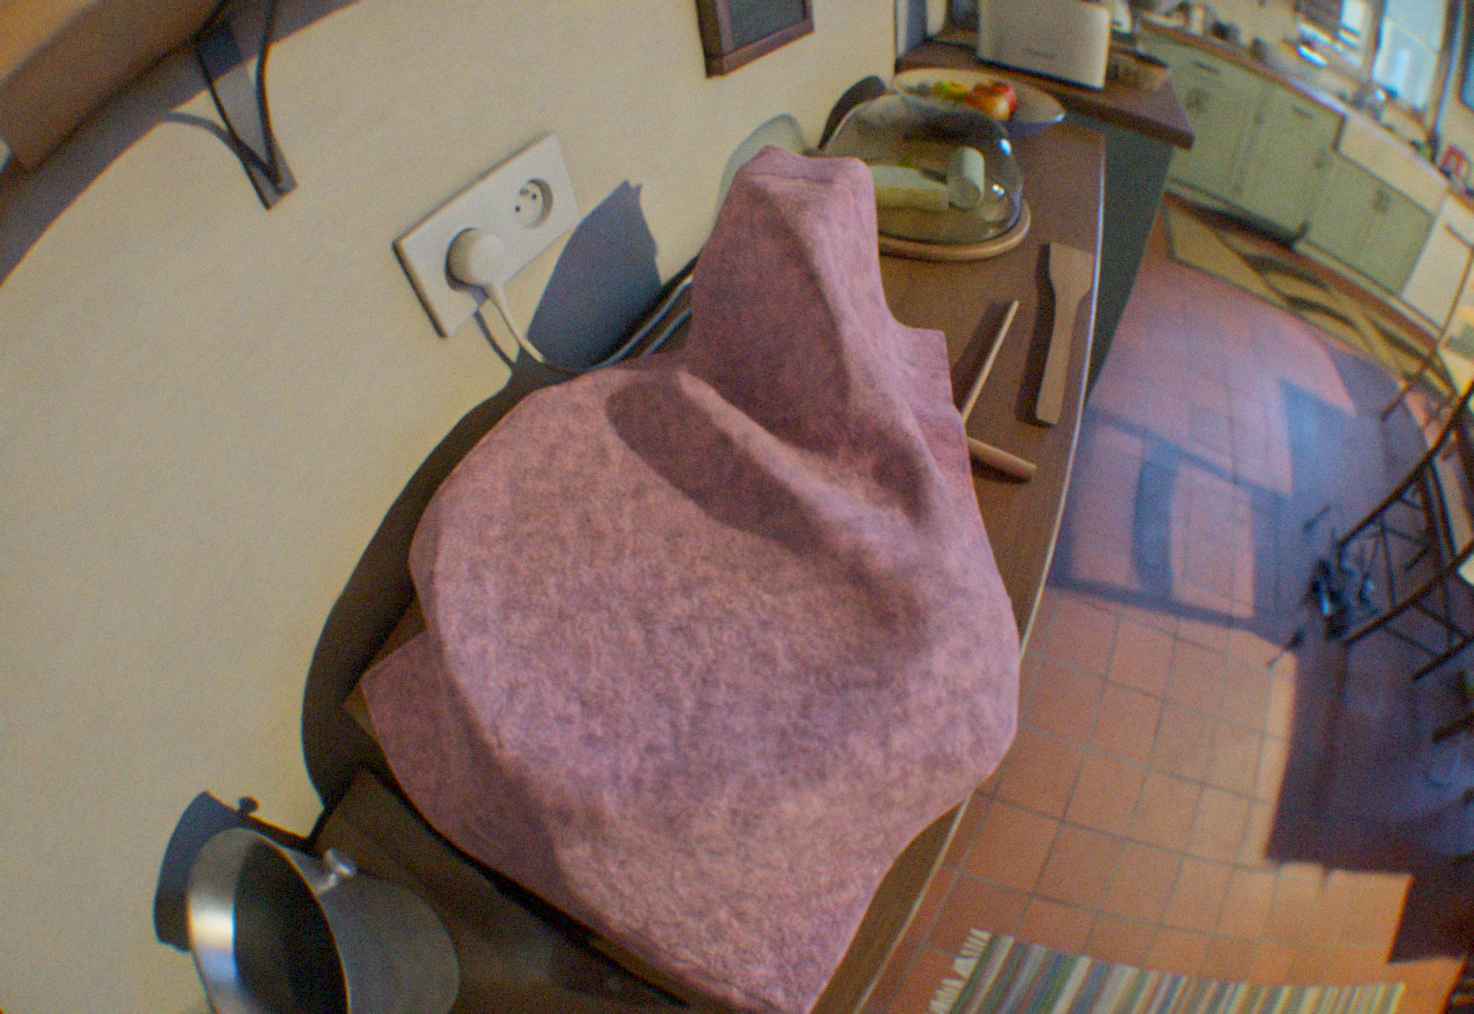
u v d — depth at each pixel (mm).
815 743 259
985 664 288
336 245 281
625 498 361
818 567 318
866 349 358
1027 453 444
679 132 536
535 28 332
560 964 299
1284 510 1262
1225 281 1886
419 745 342
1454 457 1209
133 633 202
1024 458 441
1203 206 2283
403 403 375
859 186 401
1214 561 1219
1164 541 1277
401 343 356
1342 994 408
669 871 253
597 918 267
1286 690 976
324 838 348
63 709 144
